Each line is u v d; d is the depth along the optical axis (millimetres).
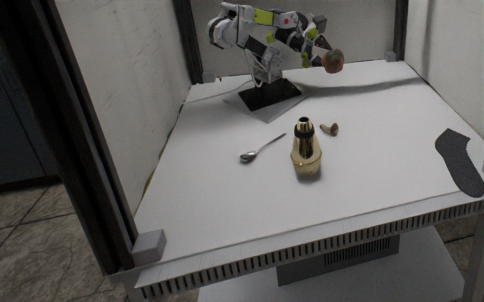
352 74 1204
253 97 1010
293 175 725
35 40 374
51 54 384
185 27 1051
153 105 776
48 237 1378
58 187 1628
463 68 913
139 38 734
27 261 1286
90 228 484
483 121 853
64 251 1319
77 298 1159
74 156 444
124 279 537
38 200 1561
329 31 1232
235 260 547
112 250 518
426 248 1087
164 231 596
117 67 621
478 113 871
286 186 695
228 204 651
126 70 650
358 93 1072
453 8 936
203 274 540
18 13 368
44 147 1525
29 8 361
